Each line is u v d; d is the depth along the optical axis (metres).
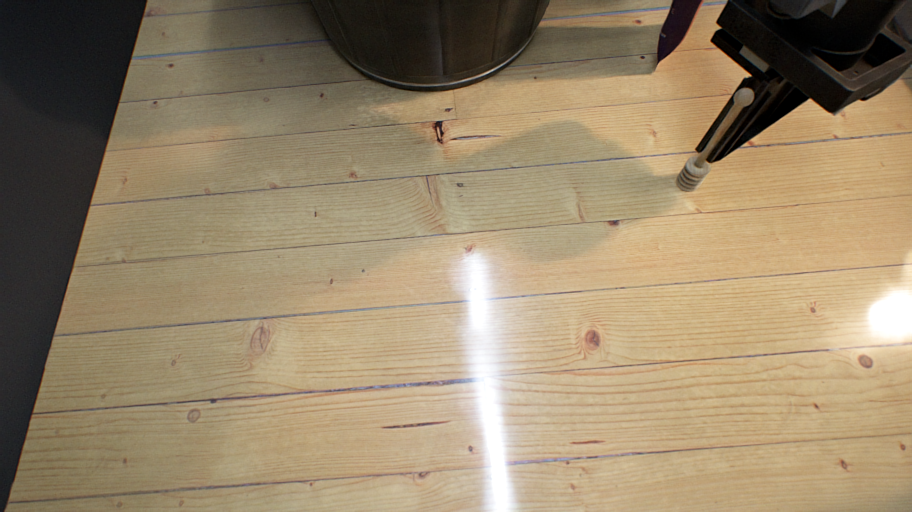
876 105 0.477
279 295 0.424
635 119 0.484
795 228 0.426
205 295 0.428
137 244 0.453
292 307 0.419
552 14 0.552
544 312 0.406
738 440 0.358
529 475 0.355
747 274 0.411
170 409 0.388
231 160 0.488
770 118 0.391
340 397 0.385
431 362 0.393
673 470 0.352
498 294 0.415
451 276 0.424
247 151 0.492
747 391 0.372
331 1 0.426
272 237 0.449
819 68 0.312
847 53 0.320
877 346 0.381
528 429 0.368
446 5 0.401
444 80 0.491
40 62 0.429
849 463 0.348
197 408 0.387
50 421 0.389
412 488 0.355
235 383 0.394
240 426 0.380
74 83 0.466
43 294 0.412
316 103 0.514
